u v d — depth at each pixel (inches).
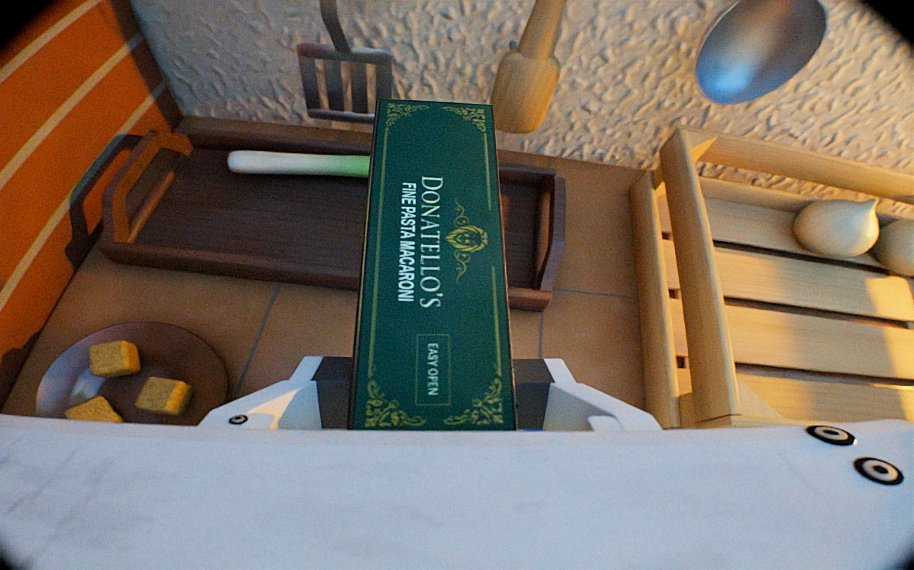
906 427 3.11
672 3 12.28
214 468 2.63
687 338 12.16
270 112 18.25
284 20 14.02
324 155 15.68
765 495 2.50
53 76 11.05
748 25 11.58
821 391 14.05
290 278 14.15
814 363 14.55
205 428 3.06
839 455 2.83
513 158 18.50
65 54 11.15
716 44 12.17
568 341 14.57
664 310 13.84
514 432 3.16
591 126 17.56
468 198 5.25
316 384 4.37
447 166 5.42
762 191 17.15
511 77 13.29
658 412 12.86
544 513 2.39
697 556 2.09
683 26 12.97
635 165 19.41
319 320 14.07
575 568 2.04
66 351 12.03
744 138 14.84
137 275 14.19
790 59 11.71
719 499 2.48
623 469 2.75
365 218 5.01
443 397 4.23
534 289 14.81
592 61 14.69
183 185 15.90
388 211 5.06
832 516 2.30
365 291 4.62
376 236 4.91
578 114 17.04
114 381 12.22
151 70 15.24
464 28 13.95
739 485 2.59
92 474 2.48
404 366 4.32
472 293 4.72
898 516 2.24
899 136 15.56
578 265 16.11
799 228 16.44
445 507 2.42
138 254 13.43
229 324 13.70
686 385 13.70
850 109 14.88
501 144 19.02
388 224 4.99
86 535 2.04
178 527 2.17
